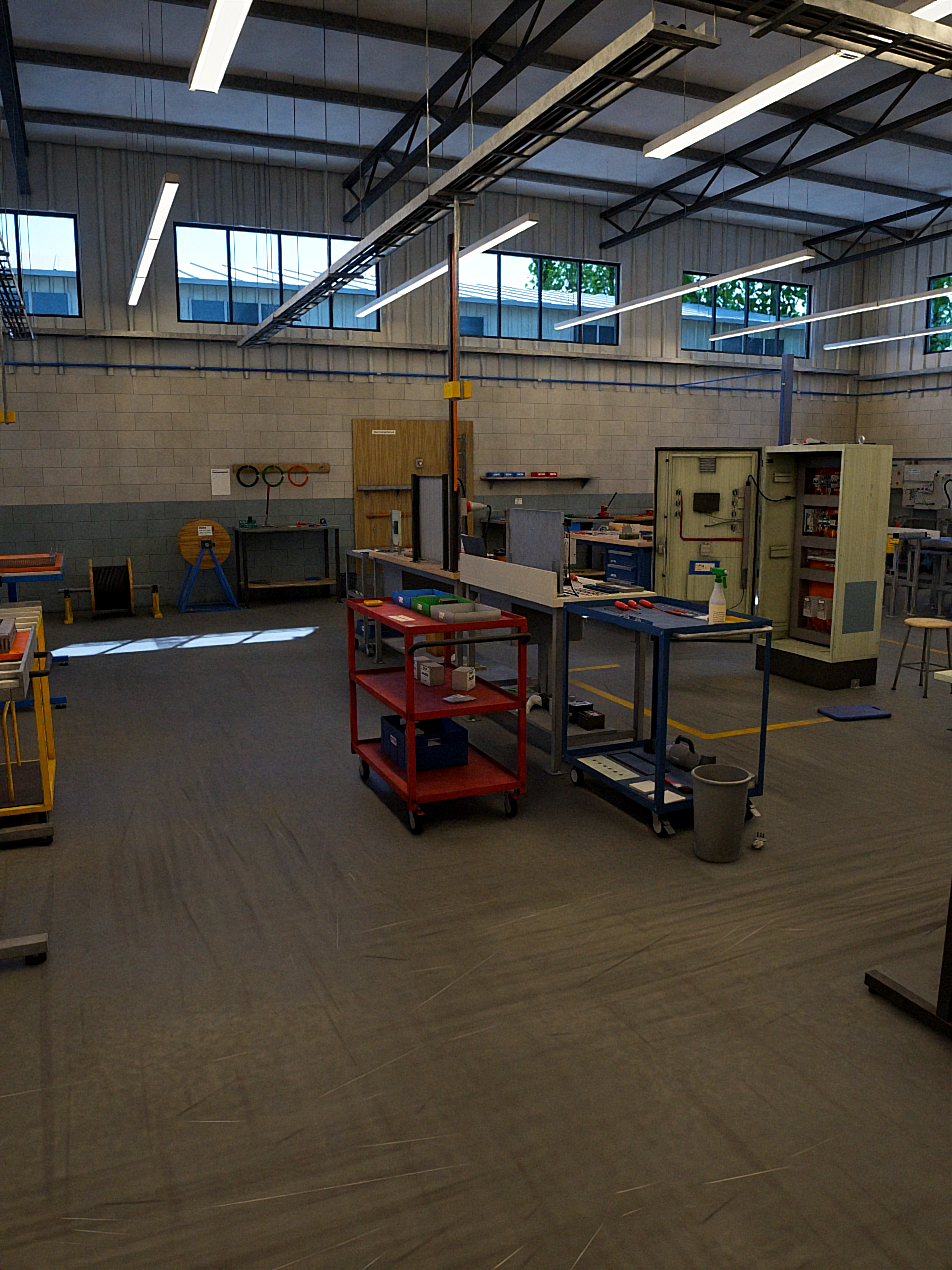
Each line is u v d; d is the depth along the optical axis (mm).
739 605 7035
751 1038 2463
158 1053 2403
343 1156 2036
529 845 3778
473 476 11916
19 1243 1774
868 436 14146
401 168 8816
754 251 13079
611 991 2702
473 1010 2610
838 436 14252
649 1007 2617
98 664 7376
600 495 12715
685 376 12953
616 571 8440
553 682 4608
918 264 13006
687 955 2901
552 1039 2471
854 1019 2539
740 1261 1741
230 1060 2378
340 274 6402
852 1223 1825
